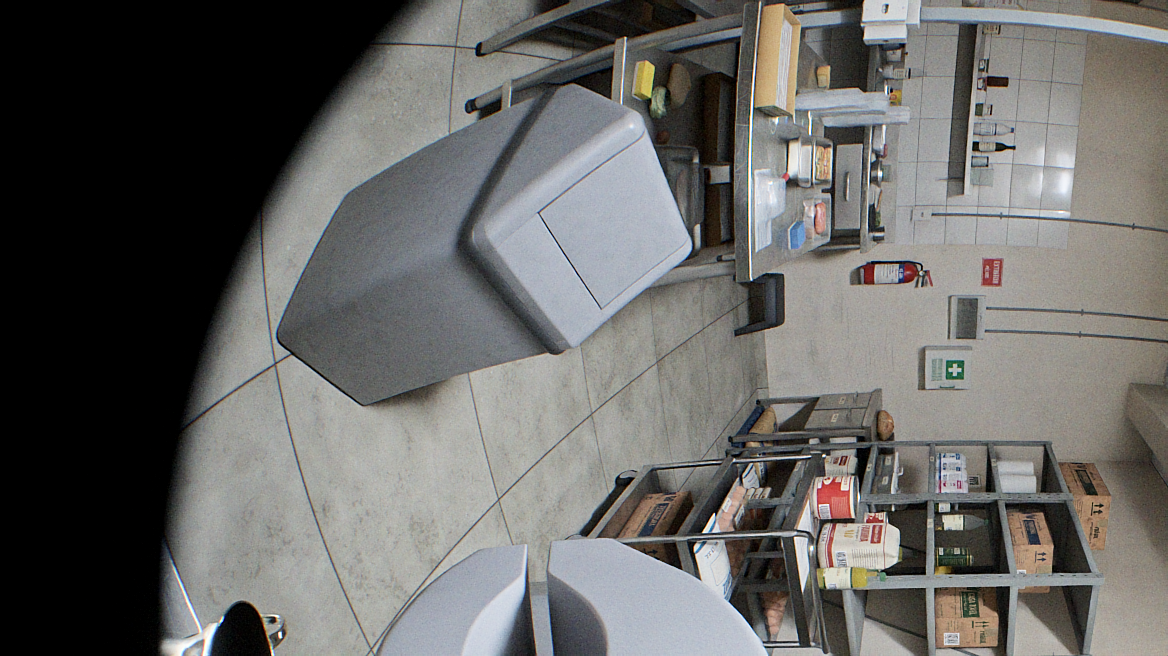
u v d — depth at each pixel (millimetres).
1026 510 4051
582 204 619
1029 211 3616
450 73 592
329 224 445
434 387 980
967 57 2907
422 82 516
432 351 684
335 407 640
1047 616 3200
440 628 64
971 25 2764
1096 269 3919
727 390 3416
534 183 527
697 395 2933
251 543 444
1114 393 4490
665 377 2494
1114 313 4125
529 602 104
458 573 82
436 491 1052
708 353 3021
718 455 3353
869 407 3916
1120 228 3757
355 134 401
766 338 3853
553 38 914
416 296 546
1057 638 3070
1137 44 2946
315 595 641
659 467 2147
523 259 603
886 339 4018
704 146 1411
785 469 4342
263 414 428
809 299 3752
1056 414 4534
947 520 3065
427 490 1014
